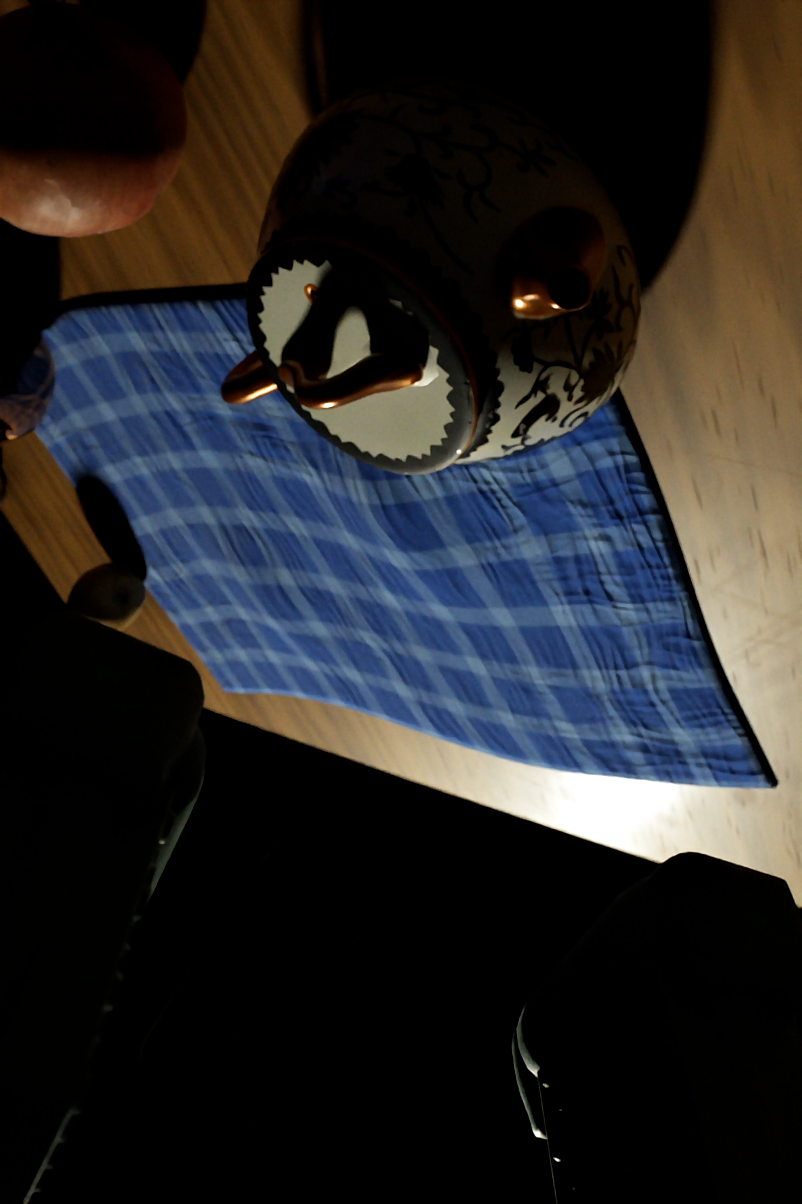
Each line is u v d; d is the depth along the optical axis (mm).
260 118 302
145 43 283
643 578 345
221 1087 3724
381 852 2536
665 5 207
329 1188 3719
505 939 3167
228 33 284
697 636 348
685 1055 83
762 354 258
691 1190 74
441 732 512
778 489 285
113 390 471
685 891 93
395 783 2814
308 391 247
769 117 211
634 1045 89
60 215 286
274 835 2471
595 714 419
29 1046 59
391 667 496
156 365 434
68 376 487
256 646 573
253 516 475
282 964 2251
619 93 229
